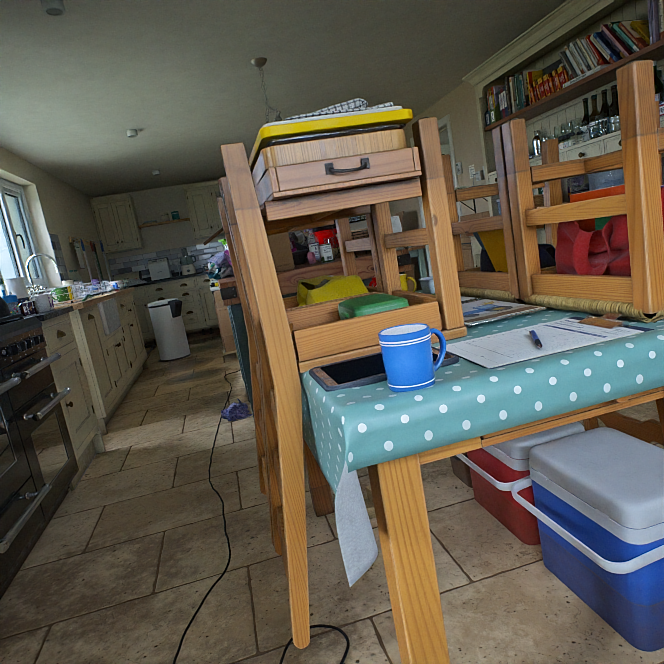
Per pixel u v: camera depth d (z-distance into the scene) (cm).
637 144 89.1
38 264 498.9
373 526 183.7
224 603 156.5
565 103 357.0
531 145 404.4
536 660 117.8
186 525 208.0
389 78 429.9
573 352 83.7
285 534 108.9
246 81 375.7
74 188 655.5
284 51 331.9
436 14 315.8
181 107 409.3
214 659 135.0
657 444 206.3
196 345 679.2
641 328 92.2
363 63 381.4
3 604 176.1
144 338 740.1
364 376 89.9
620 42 280.4
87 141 458.6
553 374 80.0
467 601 139.7
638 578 111.3
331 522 191.2
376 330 107.9
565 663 115.7
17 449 198.9
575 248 114.7
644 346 83.8
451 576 150.7
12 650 152.2
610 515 113.8
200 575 172.7
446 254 108.2
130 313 529.0
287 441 105.8
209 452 284.4
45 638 155.2
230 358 547.1
